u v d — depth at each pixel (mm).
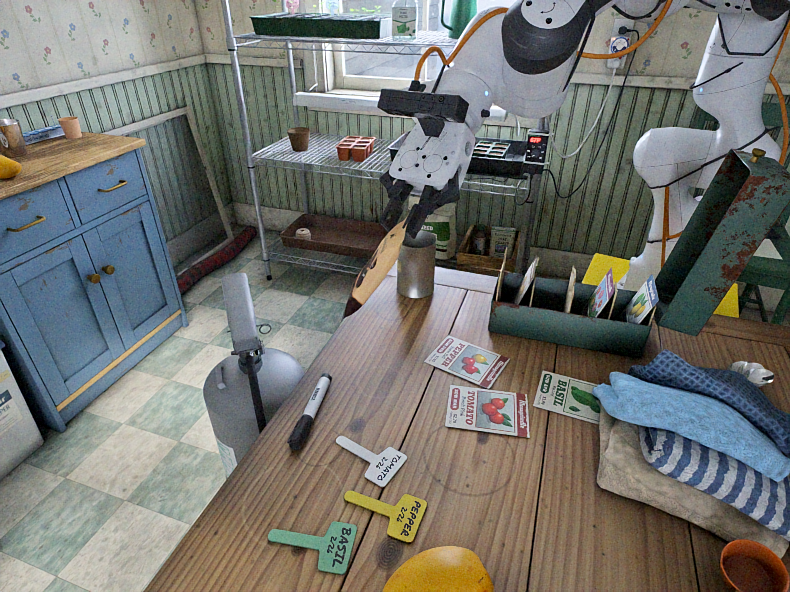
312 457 645
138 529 1362
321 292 2372
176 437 1632
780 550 522
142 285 1874
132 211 1758
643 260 1123
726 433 568
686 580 513
